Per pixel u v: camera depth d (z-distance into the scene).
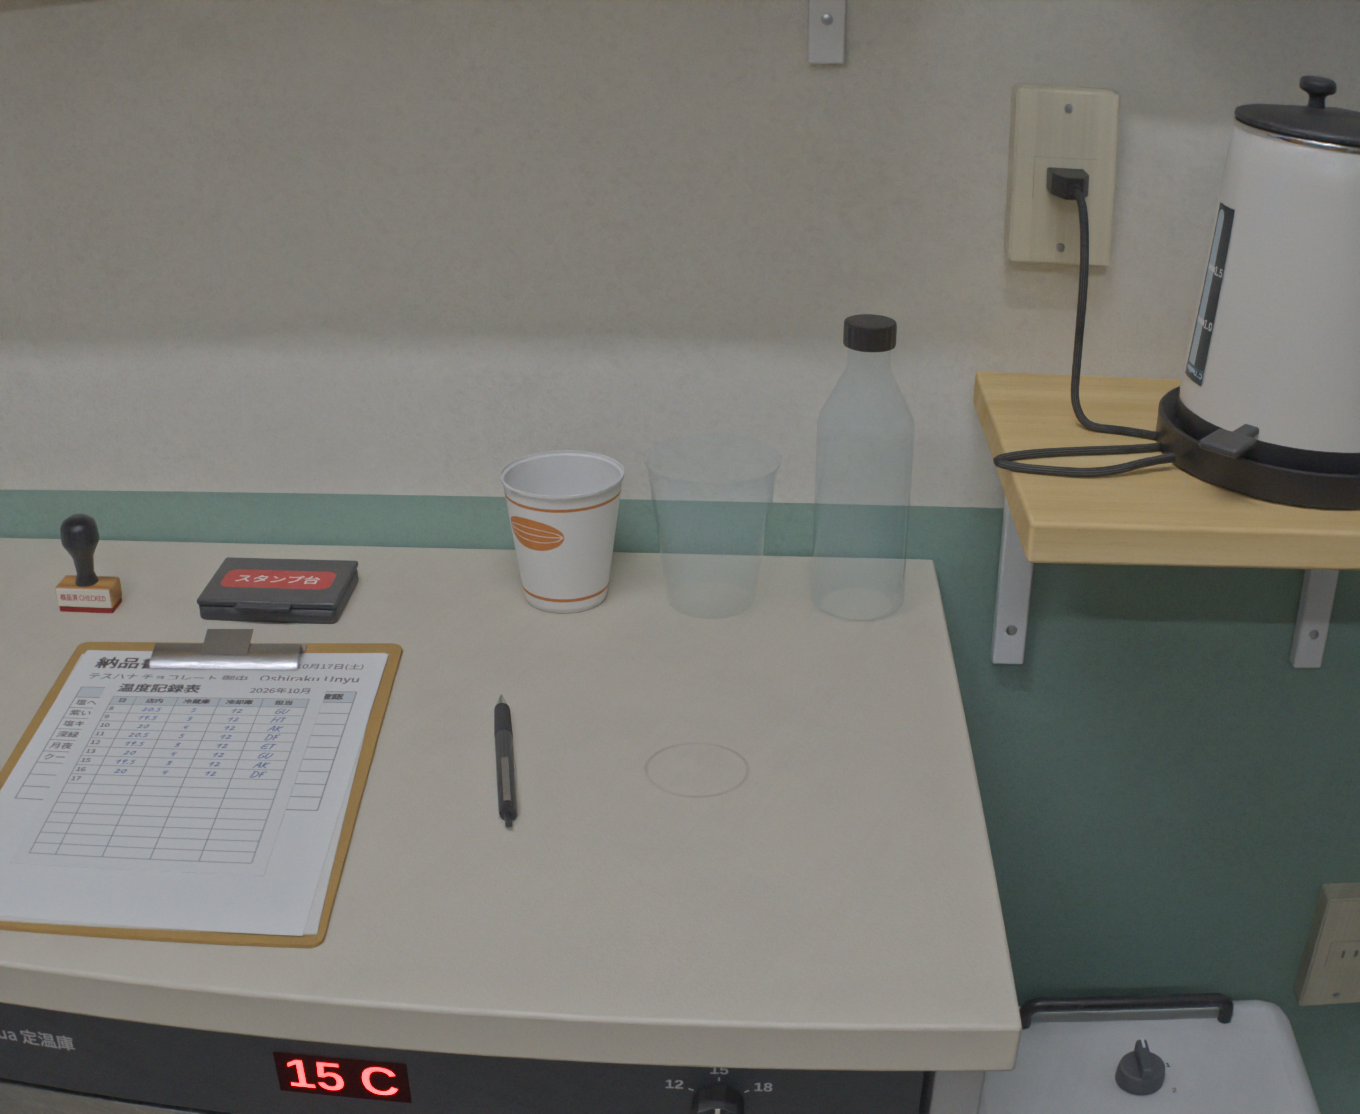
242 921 0.782
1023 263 1.091
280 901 0.799
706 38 1.041
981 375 1.114
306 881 0.816
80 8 1.049
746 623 1.092
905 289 1.105
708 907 0.807
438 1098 0.785
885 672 1.029
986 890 0.815
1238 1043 1.167
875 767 0.926
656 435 1.162
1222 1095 1.114
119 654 1.040
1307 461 0.900
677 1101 0.774
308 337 1.146
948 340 1.118
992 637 1.205
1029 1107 1.118
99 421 1.184
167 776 0.904
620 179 1.086
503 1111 0.785
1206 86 1.028
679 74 1.053
